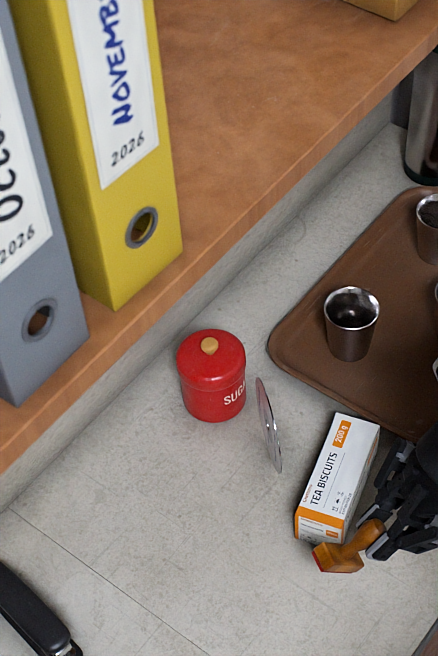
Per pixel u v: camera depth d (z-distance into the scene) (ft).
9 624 4.049
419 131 5.075
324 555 3.725
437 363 3.611
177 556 4.179
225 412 4.490
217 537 4.218
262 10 3.318
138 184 2.420
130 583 4.121
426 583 4.050
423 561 4.105
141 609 4.054
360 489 4.220
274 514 4.265
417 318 4.806
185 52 3.215
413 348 4.707
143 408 4.611
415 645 3.907
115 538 4.242
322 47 3.191
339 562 3.726
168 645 3.962
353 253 4.994
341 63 3.141
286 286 4.980
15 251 2.172
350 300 4.630
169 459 4.448
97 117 2.183
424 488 3.544
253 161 2.912
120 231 2.458
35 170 2.103
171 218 2.602
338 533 4.026
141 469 4.427
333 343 4.603
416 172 5.273
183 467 4.421
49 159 2.316
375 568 4.100
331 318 4.654
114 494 4.363
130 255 2.542
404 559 4.115
